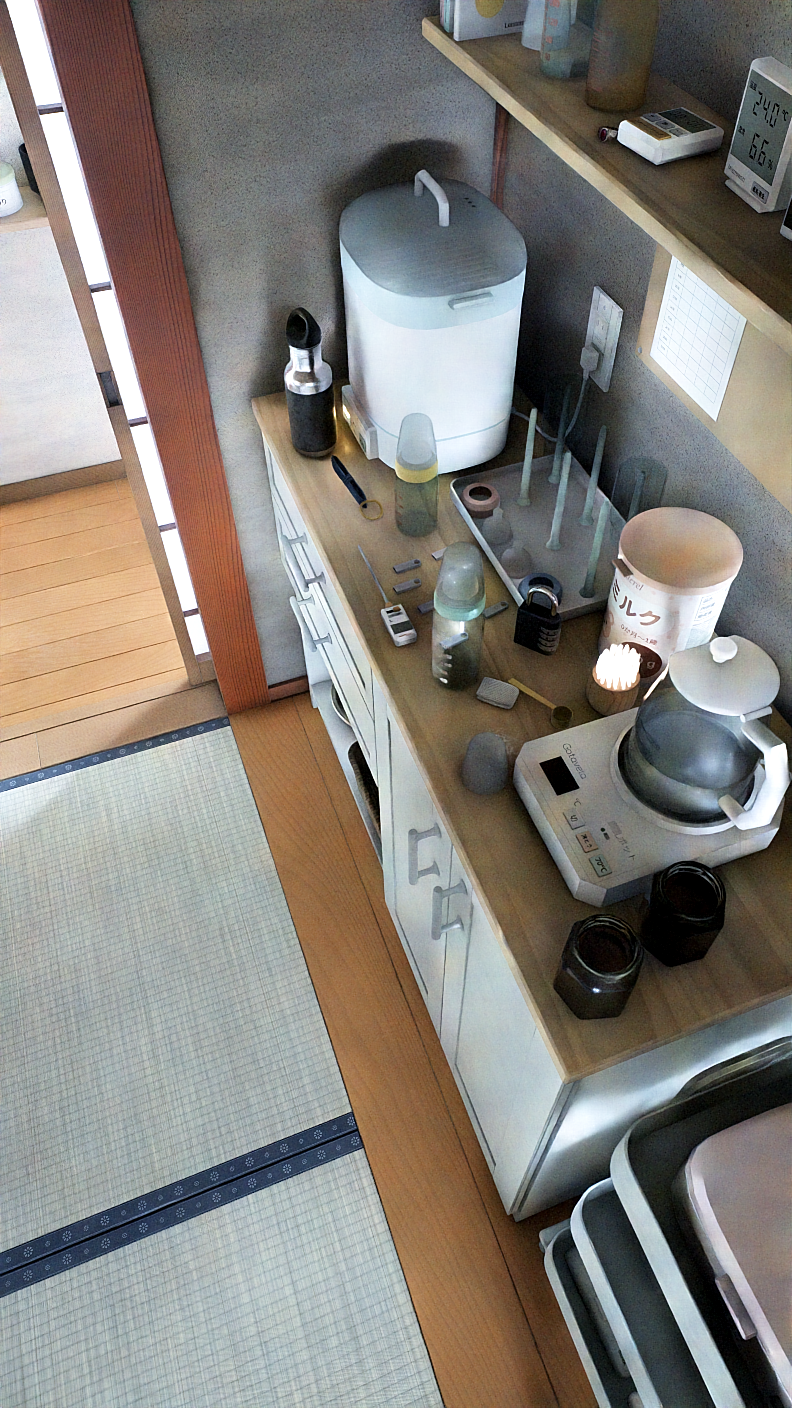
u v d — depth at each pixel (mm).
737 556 1012
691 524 1048
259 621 1972
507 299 1192
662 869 919
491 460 1407
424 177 1184
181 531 1706
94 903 1850
